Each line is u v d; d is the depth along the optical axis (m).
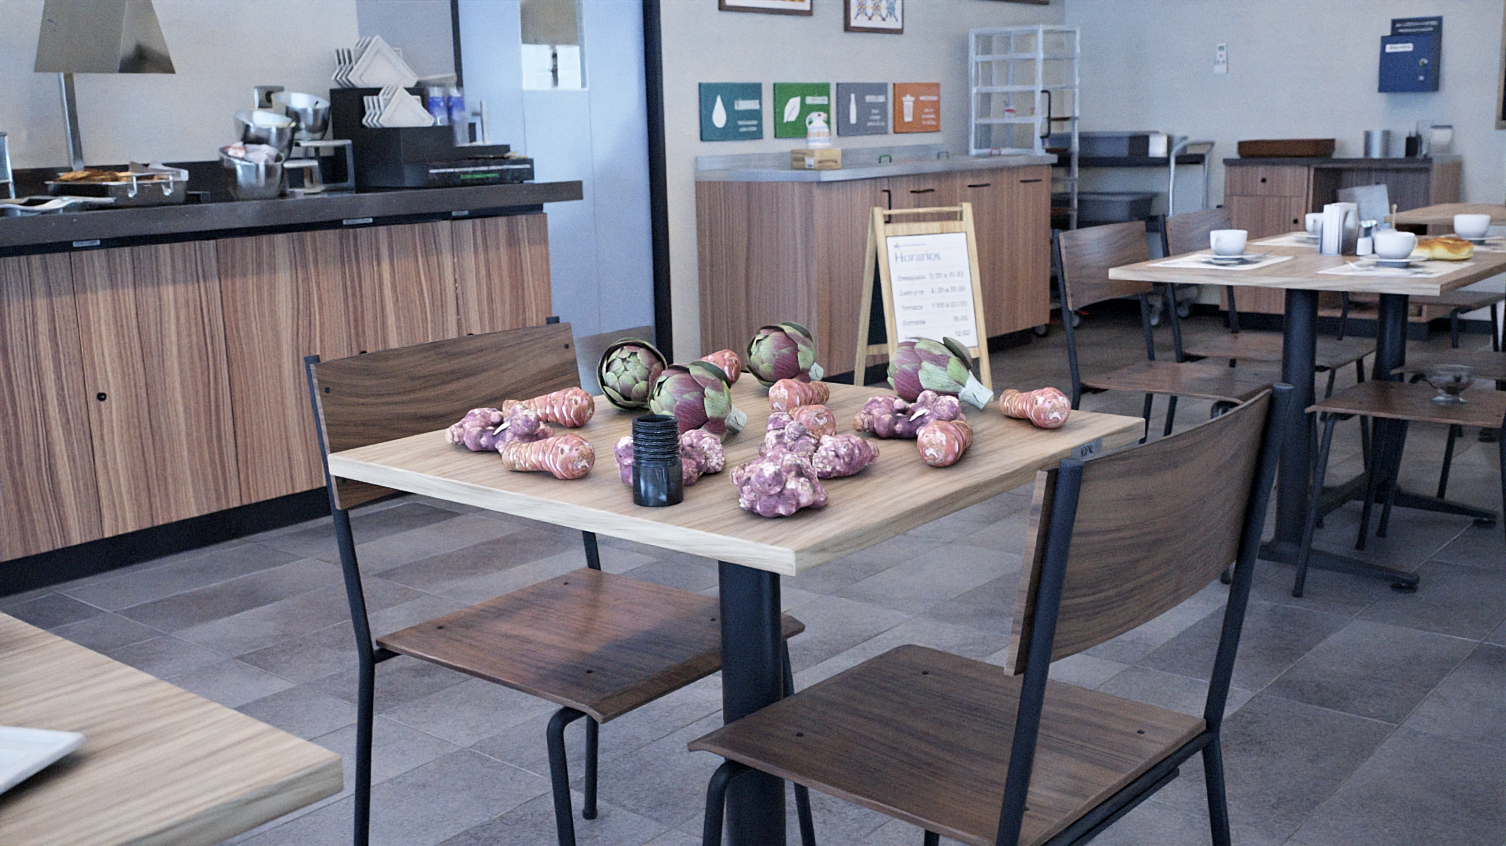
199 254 3.976
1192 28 7.967
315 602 3.627
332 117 4.767
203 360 4.018
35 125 4.128
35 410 3.686
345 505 1.968
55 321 3.700
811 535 1.357
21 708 0.996
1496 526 4.001
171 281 3.923
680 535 1.399
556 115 5.660
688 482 1.548
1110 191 8.429
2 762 0.901
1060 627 1.339
